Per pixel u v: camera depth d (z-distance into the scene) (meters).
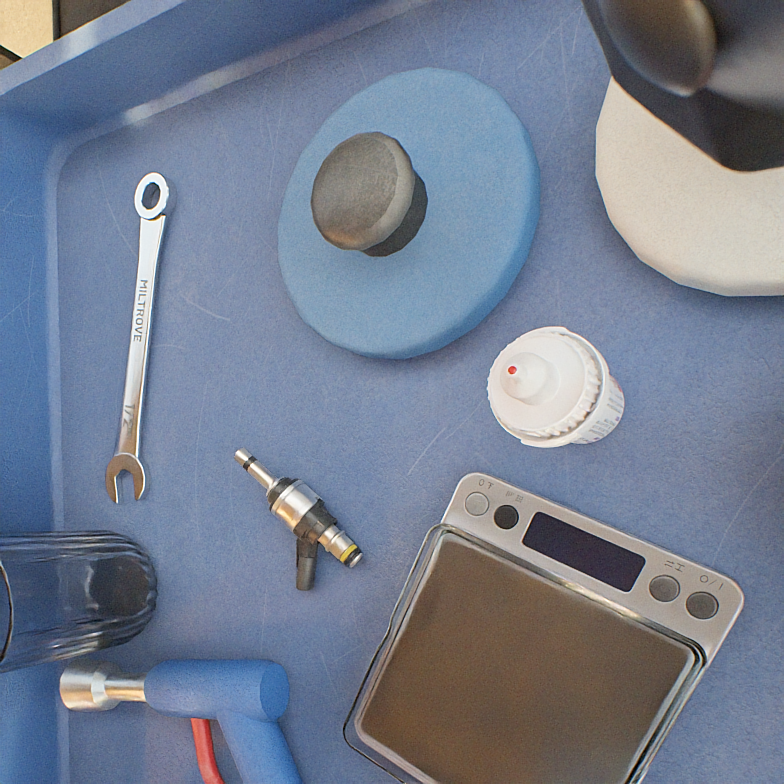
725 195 0.233
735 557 0.255
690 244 0.240
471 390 0.304
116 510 0.420
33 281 0.431
